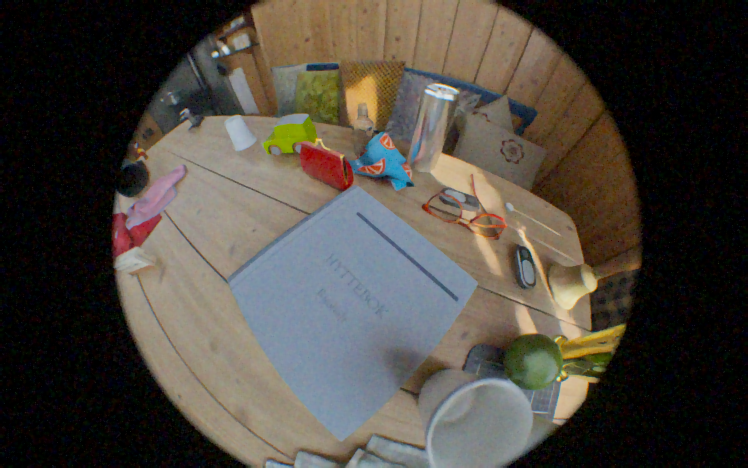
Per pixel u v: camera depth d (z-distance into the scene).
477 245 0.224
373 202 0.217
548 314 0.175
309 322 0.142
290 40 0.678
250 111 2.093
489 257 0.215
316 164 0.239
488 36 0.410
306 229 0.192
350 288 0.161
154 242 0.196
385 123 0.848
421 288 0.164
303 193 0.259
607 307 0.216
